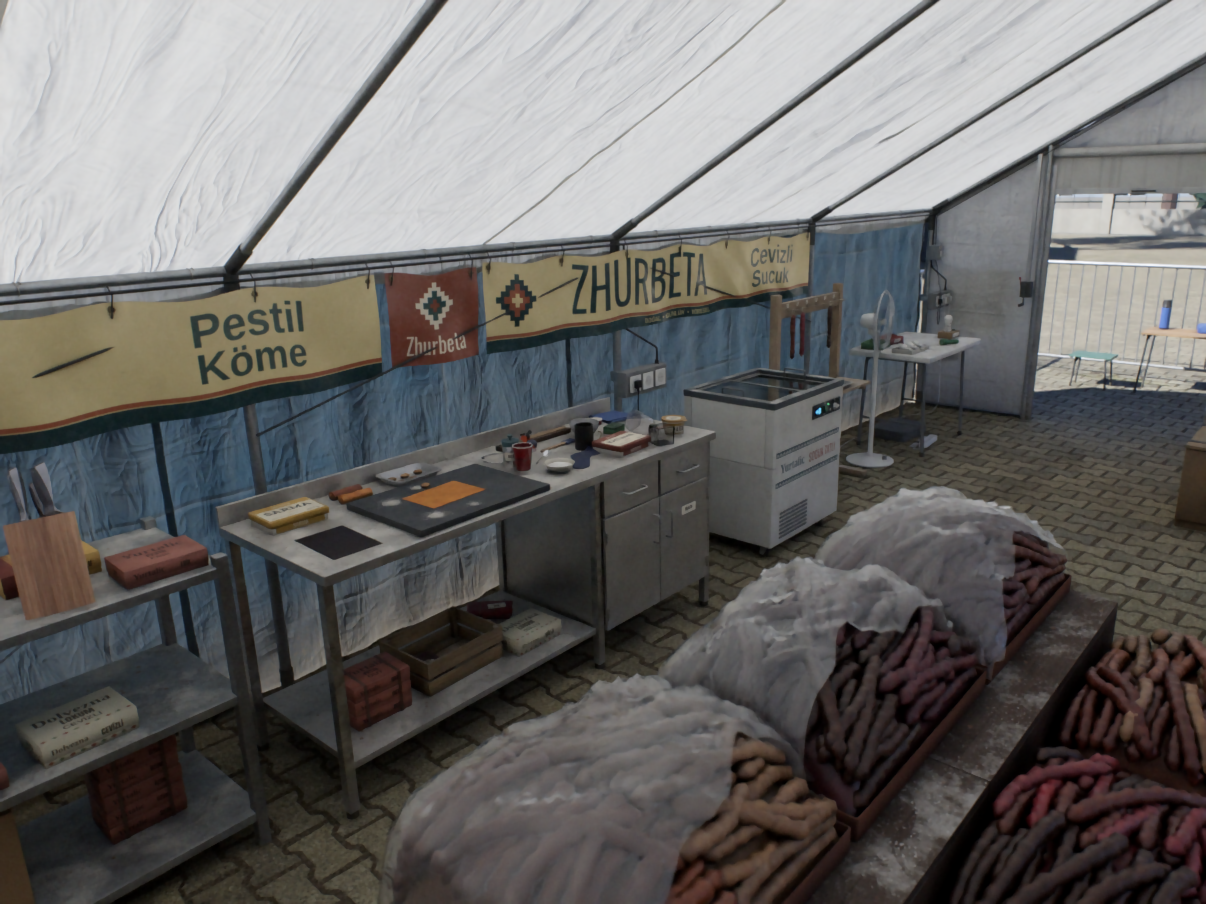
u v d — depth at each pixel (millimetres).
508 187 3353
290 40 2078
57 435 2721
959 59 3944
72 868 2495
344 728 2757
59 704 2565
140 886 2588
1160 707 1764
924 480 5925
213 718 3412
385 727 3005
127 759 2564
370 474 3390
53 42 1681
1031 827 1457
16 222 2265
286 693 3220
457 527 2935
